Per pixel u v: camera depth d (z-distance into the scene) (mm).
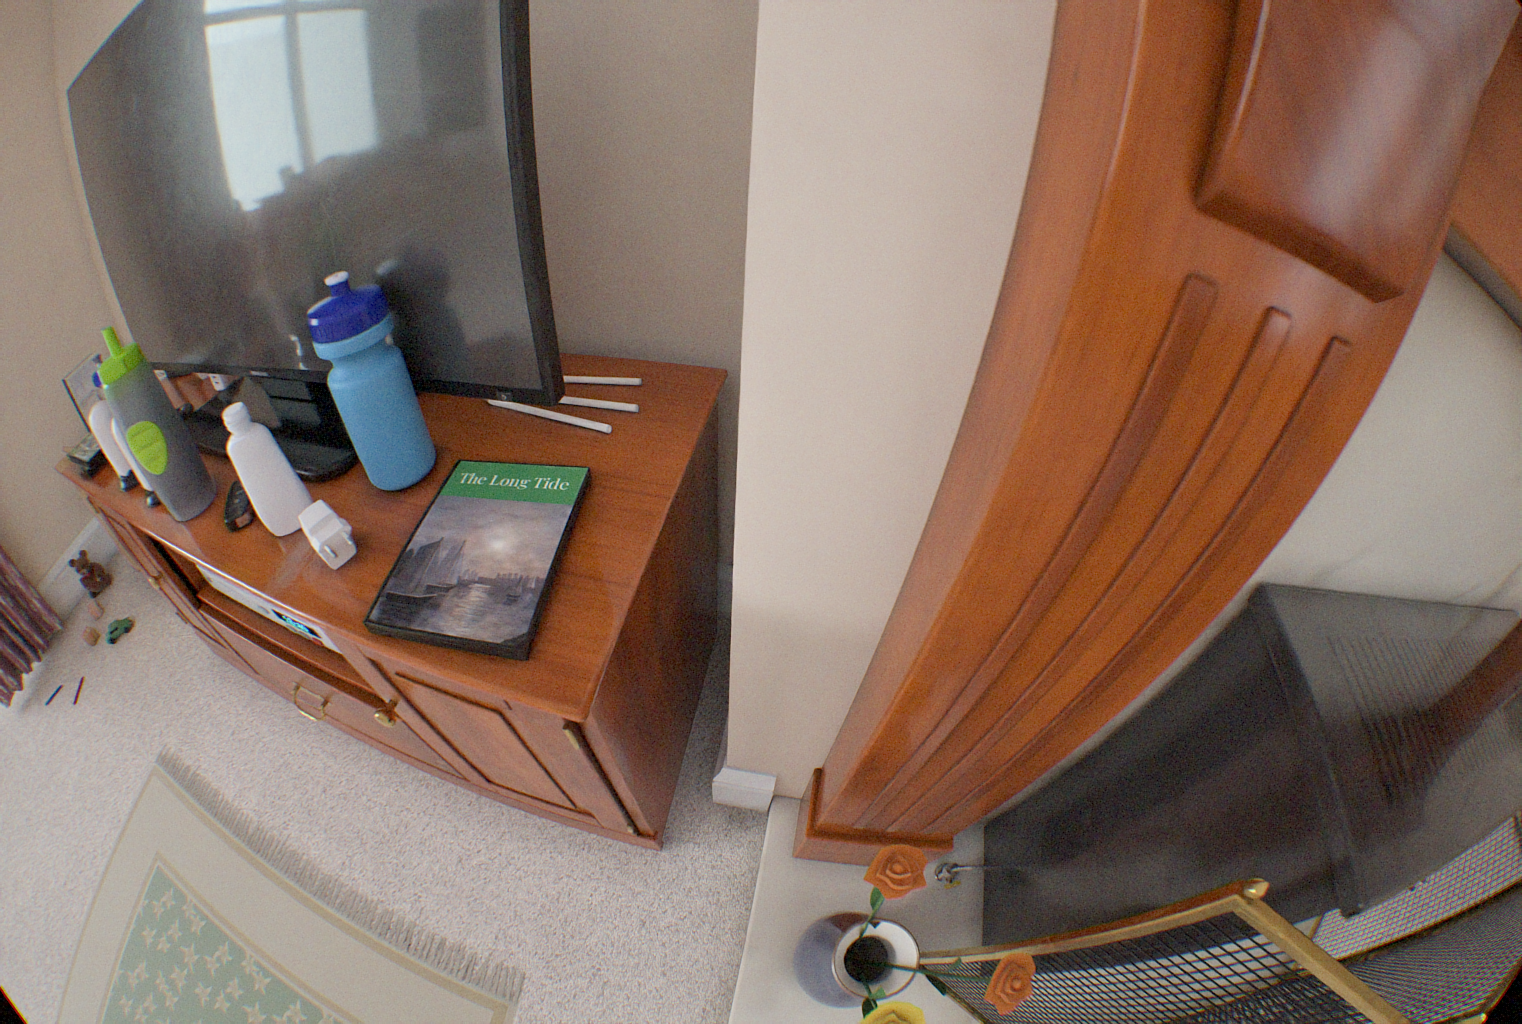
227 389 568
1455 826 99
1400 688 194
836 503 335
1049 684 282
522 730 418
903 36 165
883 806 461
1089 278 142
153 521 379
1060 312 158
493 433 522
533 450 504
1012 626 252
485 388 446
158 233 362
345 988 416
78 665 633
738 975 523
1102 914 341
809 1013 479
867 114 191
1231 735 278
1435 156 55
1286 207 97
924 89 179
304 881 529
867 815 487
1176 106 100
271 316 427
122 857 387
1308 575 274
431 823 667
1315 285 115
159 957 291
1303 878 158
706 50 443
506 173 316
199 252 378
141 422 308
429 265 371
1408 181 67
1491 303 105
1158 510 192
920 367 265
